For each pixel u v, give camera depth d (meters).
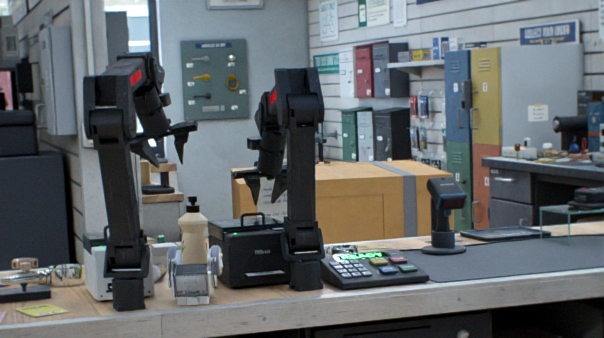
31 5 5.222
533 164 4.838
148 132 2.395
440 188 2.671
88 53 3.752
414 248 2.831
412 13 7.427
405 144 7.605
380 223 4.127
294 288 2.324
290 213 2.311
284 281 2.388
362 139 8.095
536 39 5.863
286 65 9.496
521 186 4.990
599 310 2.593
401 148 7.600
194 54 9.244
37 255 4.133
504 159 5.147
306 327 2.275
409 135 7.605
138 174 3.913
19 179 4.084
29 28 5.432
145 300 2.283
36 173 4.099
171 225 4.578
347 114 8.353
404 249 2.769
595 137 5.030
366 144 8.026
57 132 3.824
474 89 5.633
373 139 7.905
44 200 4.118
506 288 2.343
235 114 9.397
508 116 5.426
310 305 2.226
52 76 3.799
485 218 5.626
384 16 7.874
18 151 4.086
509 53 5.390
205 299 2.212
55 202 4.130
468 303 2.323
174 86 9.249
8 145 4.074
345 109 8.478
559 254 2.625
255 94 9.449
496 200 5.227
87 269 2.371
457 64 5.791
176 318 2.152
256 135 9.491
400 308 2.281
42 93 4.796
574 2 5.546
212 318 2.172
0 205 4.076
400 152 7.601
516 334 2.666
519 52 5.404
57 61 3.797
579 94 5.343
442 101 6.937
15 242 4.106
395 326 2.315
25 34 5.698
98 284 2.267
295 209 2.301
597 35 5.376
